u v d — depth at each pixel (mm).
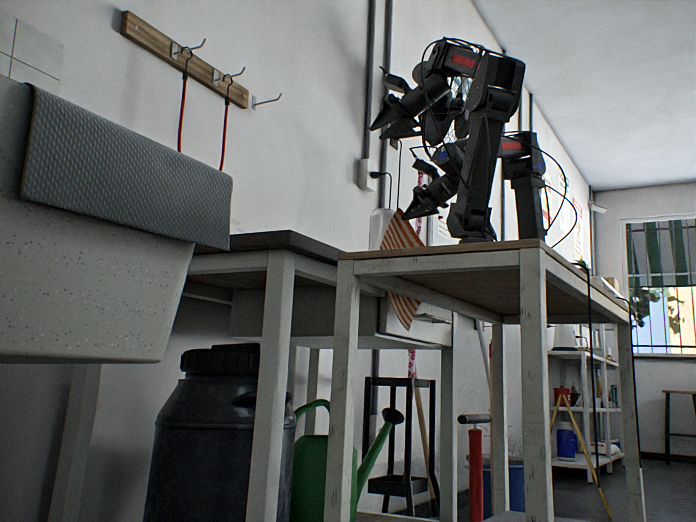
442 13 3482
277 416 1134
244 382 1327
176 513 1247
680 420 6586
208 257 1259
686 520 3264
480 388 3637
